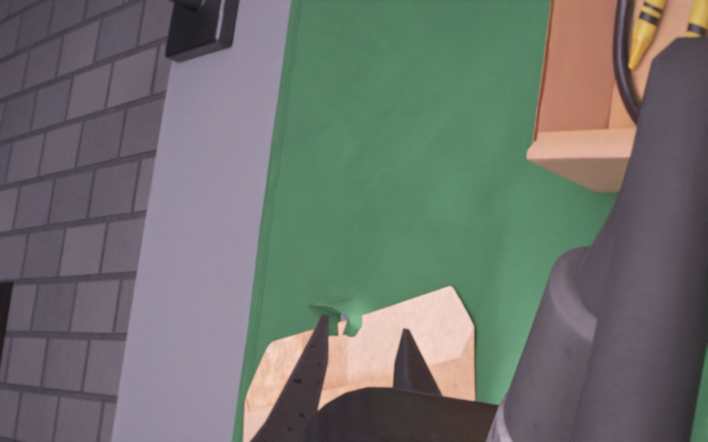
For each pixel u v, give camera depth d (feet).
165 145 2.372
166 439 2.156
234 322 2.063
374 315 1.777
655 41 1.463
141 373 2.269
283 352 1.923
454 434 0.403
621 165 1.330
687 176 0.241
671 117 0.249
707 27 1.384
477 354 1.598
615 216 0.286
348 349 1.810
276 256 2.003
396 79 1.854
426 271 1.716
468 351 1.603
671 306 0.229
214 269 2.144
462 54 1.749
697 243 0.236
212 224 2.179
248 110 2.164
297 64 2.070
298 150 2.015
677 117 0.248
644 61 1.471
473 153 1.690
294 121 2.042
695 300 0.232
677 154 0.244
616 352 0.228
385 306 1.769
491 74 1.693
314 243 1.930
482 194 1.660
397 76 1.854
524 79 1.641
